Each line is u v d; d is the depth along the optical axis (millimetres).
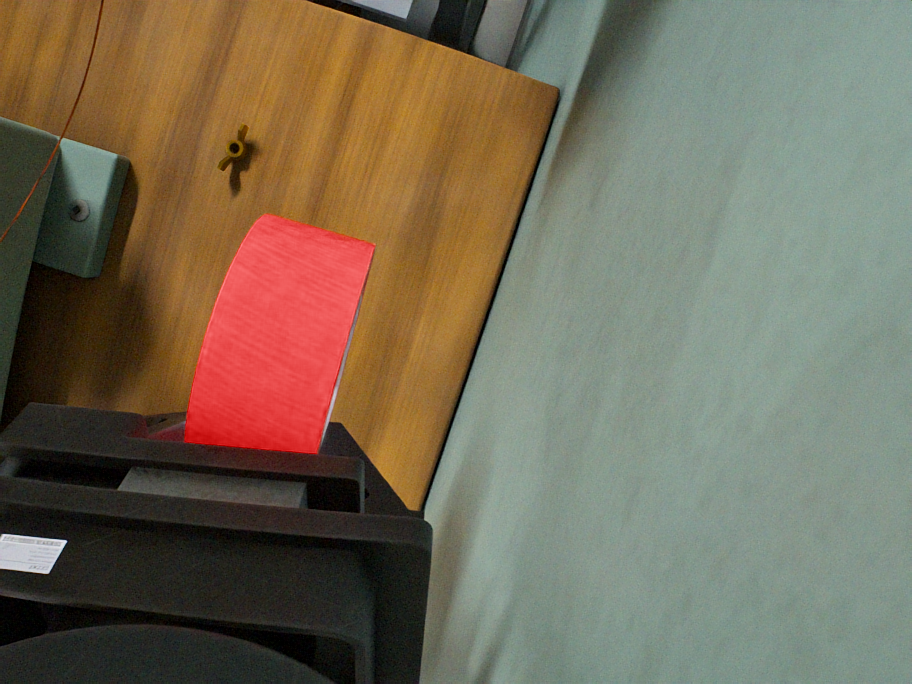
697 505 105
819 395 83
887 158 81
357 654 107
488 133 383
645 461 130
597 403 168
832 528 73
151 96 363
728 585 89
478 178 387
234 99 368
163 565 110
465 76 377
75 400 388
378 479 168
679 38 189
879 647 60
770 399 94
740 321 109
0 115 357
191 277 382
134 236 376
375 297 393
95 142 365
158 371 390
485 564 226
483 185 388
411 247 390
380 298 394
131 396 391
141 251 377
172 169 371
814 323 89
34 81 355
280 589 109
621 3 293
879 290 77
